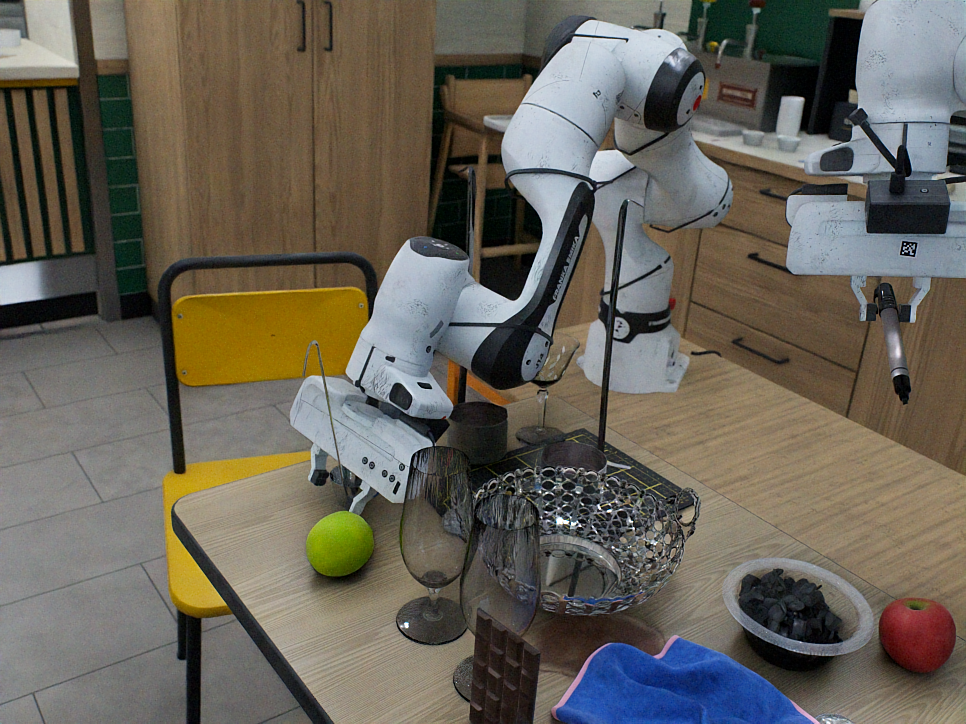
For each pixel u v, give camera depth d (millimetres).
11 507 2384
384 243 3442
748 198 2559
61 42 3254
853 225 949
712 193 1460
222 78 2881
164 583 2150
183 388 3044
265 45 2921
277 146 3064
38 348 3251
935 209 837
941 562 1207
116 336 3383
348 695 854
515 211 4389
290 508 1121
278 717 1809
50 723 1761
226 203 3034
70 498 2436
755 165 2495
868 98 920
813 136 2816
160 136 3073
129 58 3179
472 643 927
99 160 3271
